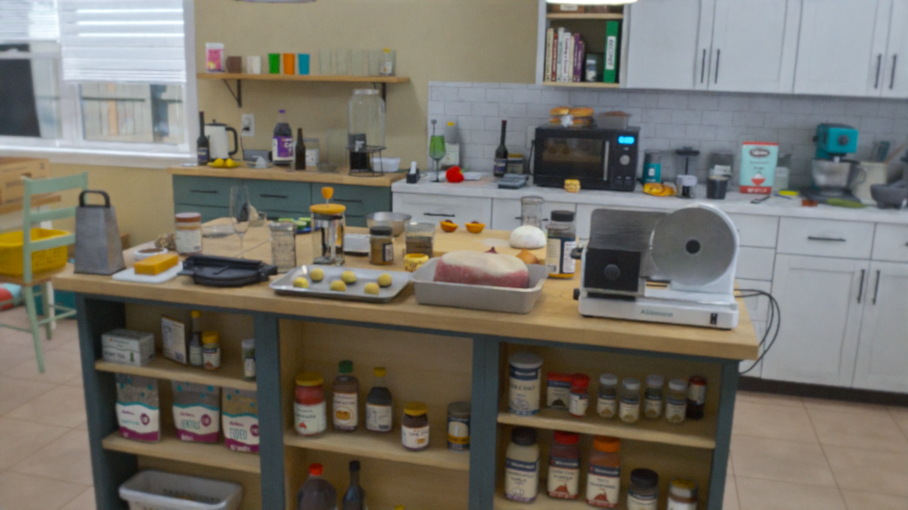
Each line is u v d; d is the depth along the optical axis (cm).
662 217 187.8
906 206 359.4
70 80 494.4
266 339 205.5
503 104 430.8
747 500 282.4
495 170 419.3
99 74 490.2
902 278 344.2
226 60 443.2
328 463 231.6
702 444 185.6
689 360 179.6
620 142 373.5
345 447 209.6
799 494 286.8
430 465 223.5
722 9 363.8
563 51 391.1
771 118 399.1
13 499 271.1
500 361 202.3
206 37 465.3
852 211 342.1
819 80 361.1
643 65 378.6
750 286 360.3
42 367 382.0
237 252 242.7
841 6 352.0
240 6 455.9
